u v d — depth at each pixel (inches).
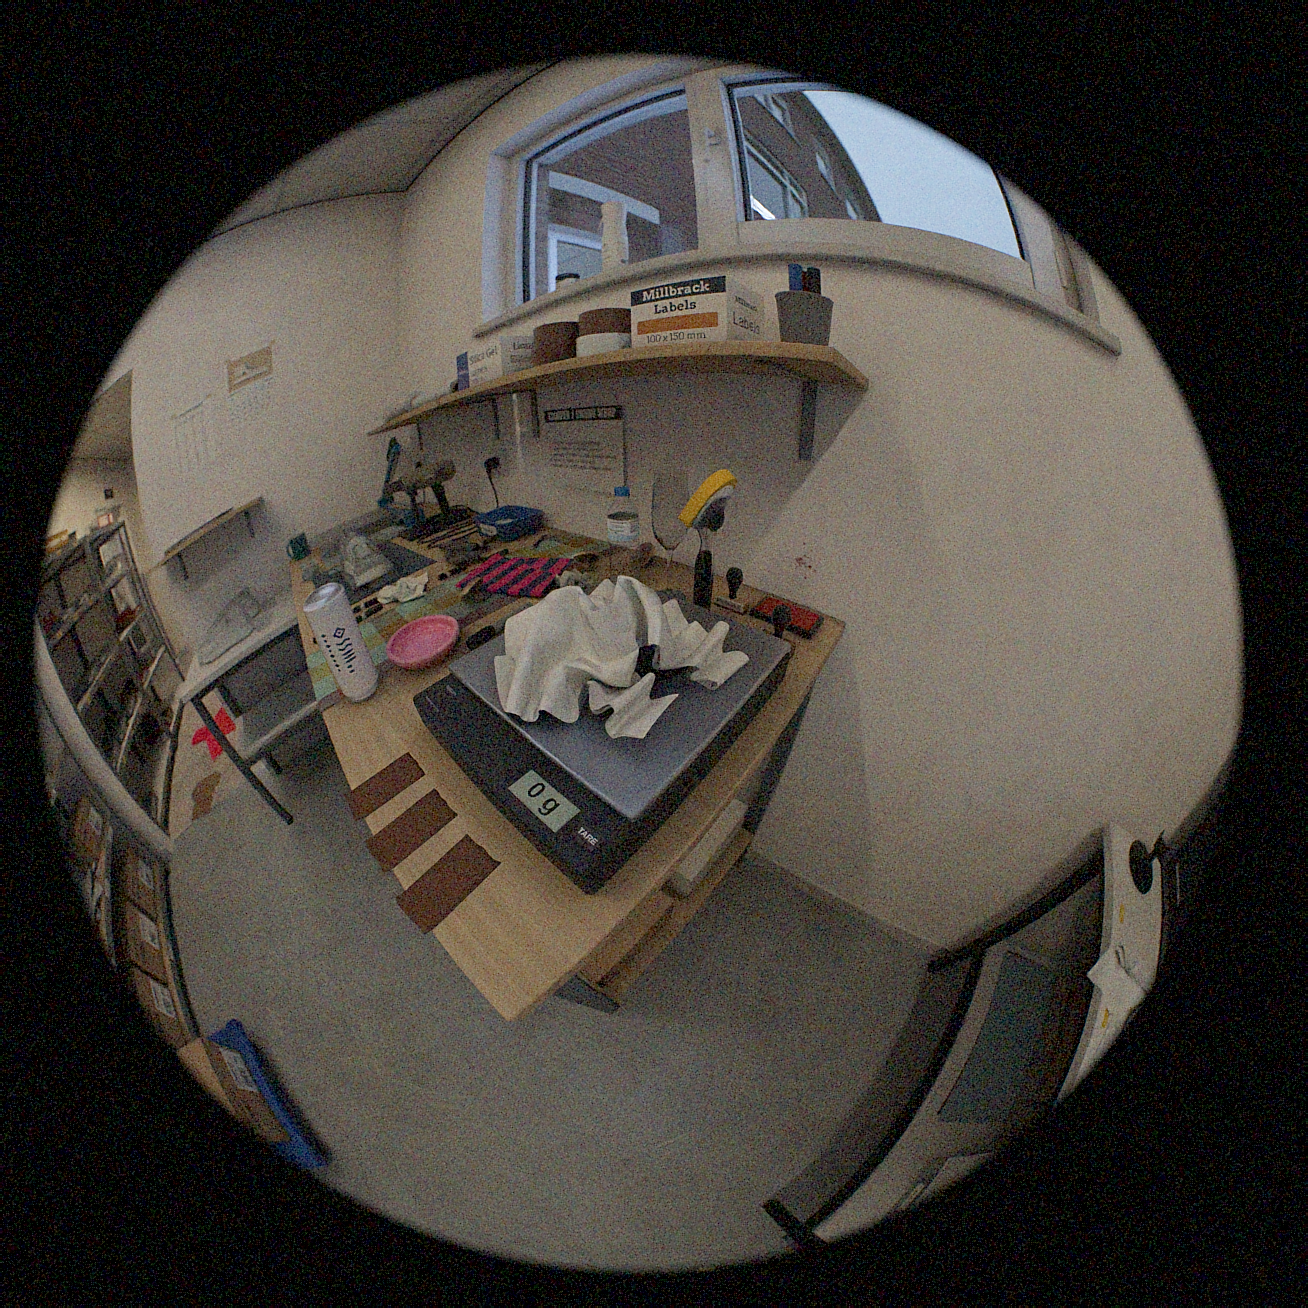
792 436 20.18
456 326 32.68
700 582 22.24
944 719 21.41
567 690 14.19
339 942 31.39
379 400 46.24
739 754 15.70
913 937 30.93
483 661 17.13
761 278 14.65
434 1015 27.13
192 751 51.24
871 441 17.09
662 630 13.58
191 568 29.52
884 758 26.35
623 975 27.33
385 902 38.05
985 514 14.29
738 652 16.29
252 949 24.28
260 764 53.13
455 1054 23.55
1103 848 10.51
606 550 33.39
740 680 15.79
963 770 21.43
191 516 26.48
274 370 27.50
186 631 31.35
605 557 32.11
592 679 15.40
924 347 11.63
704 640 15.68
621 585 14.14
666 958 35.64
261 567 41.58
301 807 47.48
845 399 16.68
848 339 14.27
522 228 23.06
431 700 15.73
